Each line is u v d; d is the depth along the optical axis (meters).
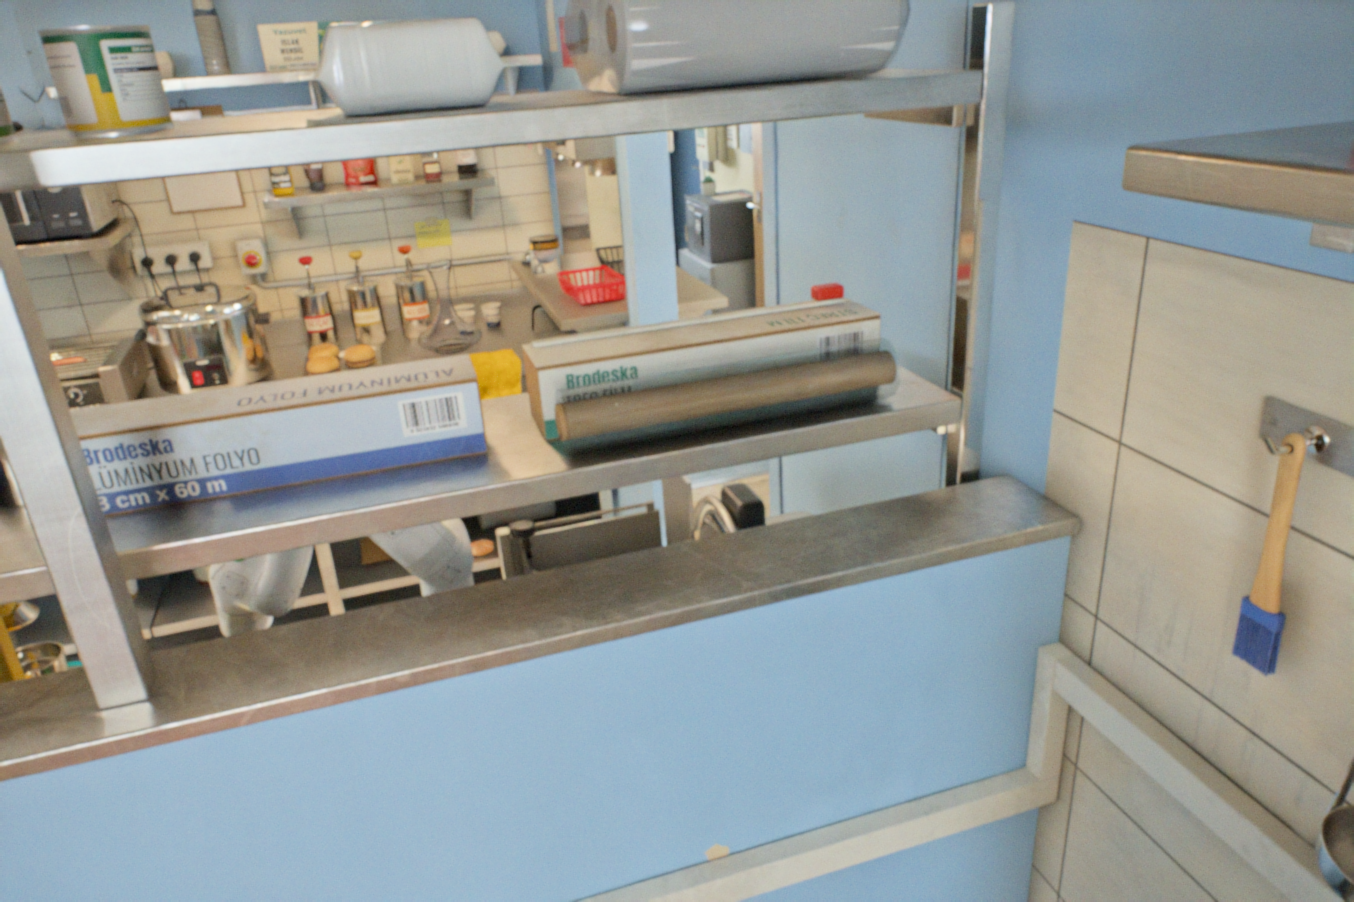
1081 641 1.052
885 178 1.274
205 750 0.819
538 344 1.062
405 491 0.937
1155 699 0.956
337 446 0.966
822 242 1.486
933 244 1.193
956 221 1.138
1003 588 1.033
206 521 0.902
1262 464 0.787
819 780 1.054
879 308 1.351
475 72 0.852
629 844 1.004
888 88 0.915
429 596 0.947
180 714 0.798
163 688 0.833
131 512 0.930
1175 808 0.956
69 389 2.709
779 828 1.063
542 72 3.328
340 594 3.151
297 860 0.887
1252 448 0.794
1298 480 0.730
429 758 0.890
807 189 1.504
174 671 0.856
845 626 0.985
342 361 3.140
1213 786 0.872
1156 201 0.845
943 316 1.196
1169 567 0.907
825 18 0.889
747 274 4.991
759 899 1.094
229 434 0.931
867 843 1.071
